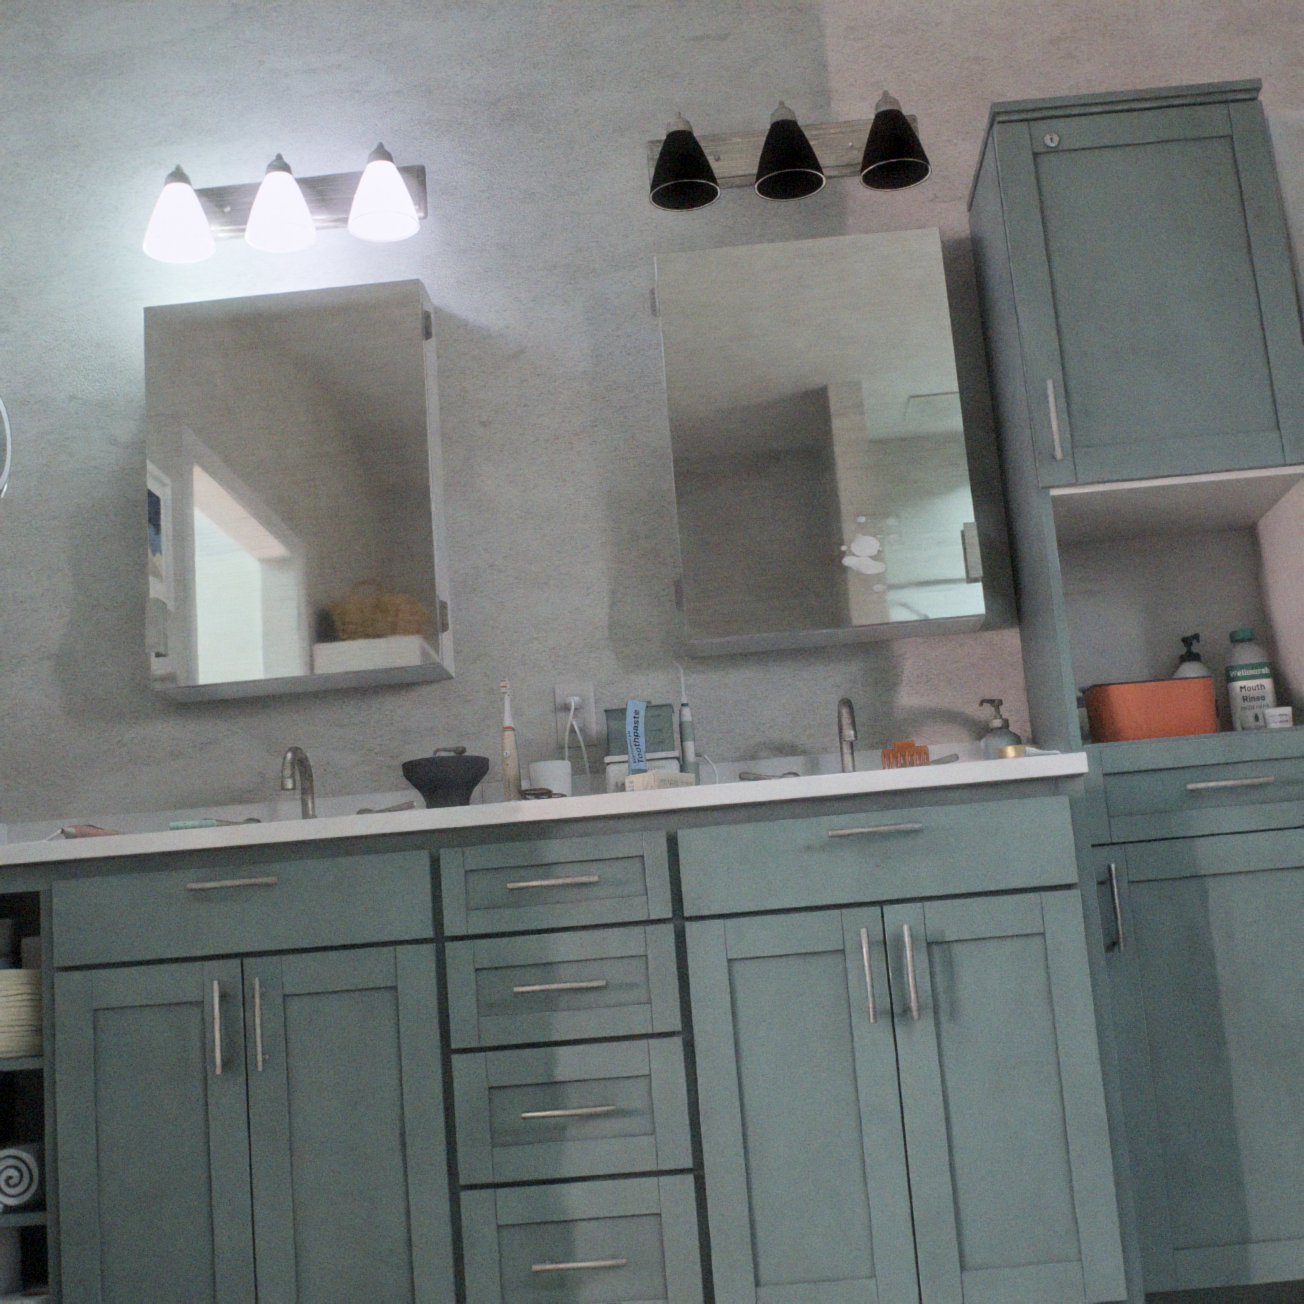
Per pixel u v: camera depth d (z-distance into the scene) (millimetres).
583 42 3498
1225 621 3196
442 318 3407
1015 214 2969
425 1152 2594
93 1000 2665
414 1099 2609
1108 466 2879
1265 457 2866
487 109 3483
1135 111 2991
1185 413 2895
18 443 3412
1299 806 2760
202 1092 2637
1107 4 3447
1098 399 2908
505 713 3056
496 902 2664
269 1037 2639
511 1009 2633
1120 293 2940
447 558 3306
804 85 3452
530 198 3442
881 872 2630
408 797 3216
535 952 2639
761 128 3441
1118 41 3431
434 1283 2559
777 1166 2568
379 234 3379
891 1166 2551
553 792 2956
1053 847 2622
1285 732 2782
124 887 2694
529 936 2644
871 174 3325
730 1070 2590
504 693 3064
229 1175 2604
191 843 2677
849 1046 2593
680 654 3257
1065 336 2932
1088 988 2581
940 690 3216
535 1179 2579
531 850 2668
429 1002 2634
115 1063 2653
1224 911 2744
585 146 3456
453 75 3501
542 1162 2582
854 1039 2588
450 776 2707
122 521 3369
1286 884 2746
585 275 3405
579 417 3353
